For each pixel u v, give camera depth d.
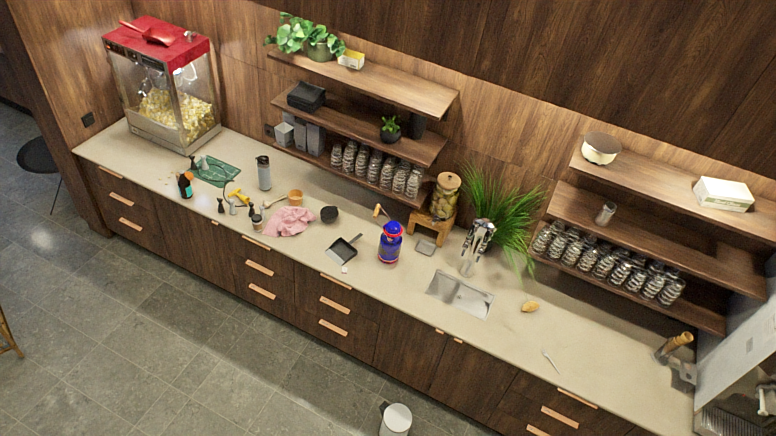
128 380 3.293
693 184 2.308
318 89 2.926
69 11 3.006
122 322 3.573
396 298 2.831
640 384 2.614
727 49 1.689
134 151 3.450
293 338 3.620
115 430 3.074
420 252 3.082
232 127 3.691
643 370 2.672
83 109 3.359
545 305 2.901
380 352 3.228
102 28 3.249
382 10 2.172
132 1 3.356
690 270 2.363
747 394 2.281
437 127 2.866
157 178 3.293
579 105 2.037
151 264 3.937
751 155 1.859
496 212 2.854
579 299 2.955
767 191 2.266
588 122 2.446
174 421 3.145
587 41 1.873
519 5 1.904
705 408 2.454
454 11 2.032
